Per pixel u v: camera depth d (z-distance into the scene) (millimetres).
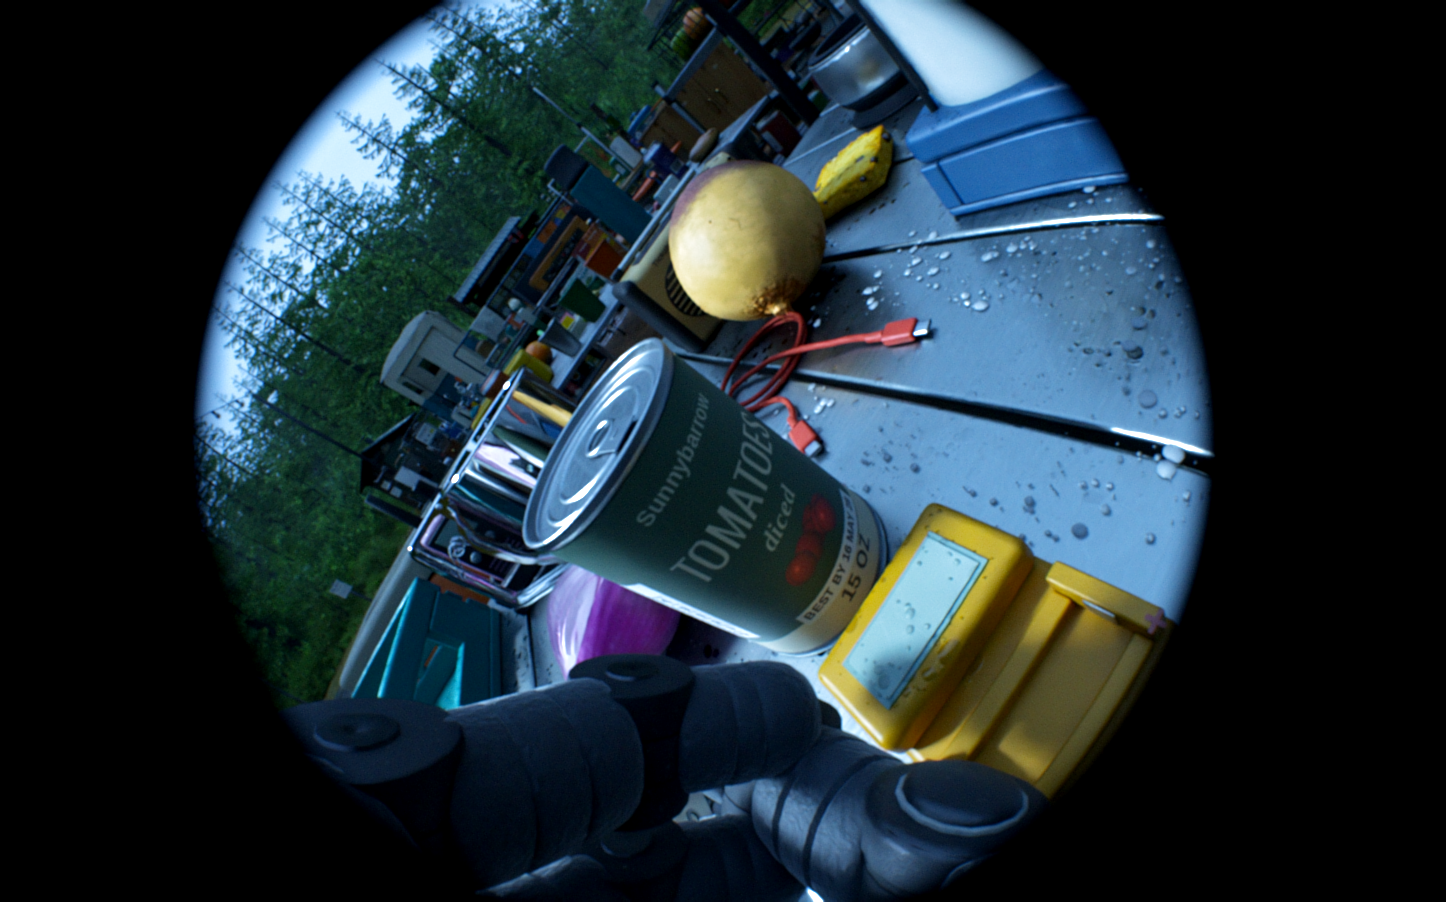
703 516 121
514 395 263
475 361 6233
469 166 26148
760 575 134
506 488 262
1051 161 171
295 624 15130
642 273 383
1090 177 165
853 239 314
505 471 258
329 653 12951
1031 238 185
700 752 65
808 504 143
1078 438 140
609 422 136
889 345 226
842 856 54
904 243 263
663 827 72
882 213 301
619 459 107
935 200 259
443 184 26742
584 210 3214
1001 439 153
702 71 3053
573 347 932
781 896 65
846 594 151
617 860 63
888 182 318
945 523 127
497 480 258
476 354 6224
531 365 990
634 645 198
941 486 163
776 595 140
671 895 60
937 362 195
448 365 6100
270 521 22016
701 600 137
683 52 1050
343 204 28973
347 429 22056
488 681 372
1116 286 142
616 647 195
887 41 179
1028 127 165
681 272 302
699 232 272
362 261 21132
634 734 60
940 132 194
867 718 114
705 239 271
